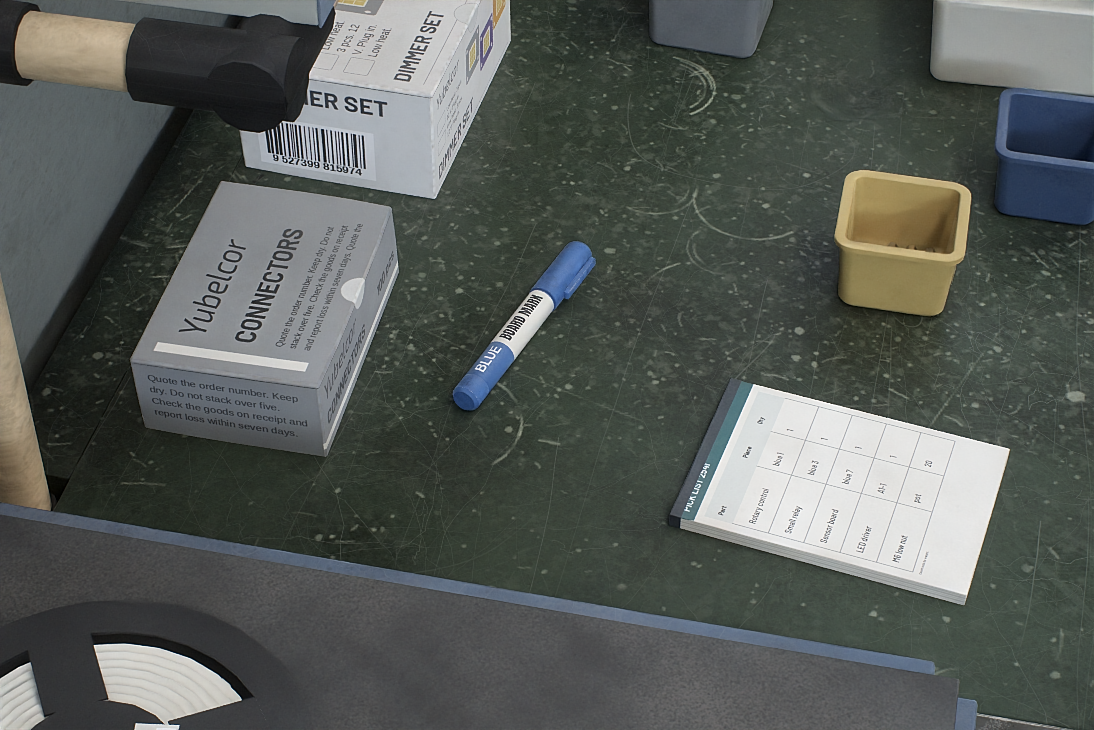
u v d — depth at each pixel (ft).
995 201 3.996
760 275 3.869
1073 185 3.906
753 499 3.417
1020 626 3.257
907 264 3.696
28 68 2.763
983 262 3.900
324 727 2.729
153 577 2.916
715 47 4.368
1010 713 3.133
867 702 2.764
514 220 3.982
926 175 4.092
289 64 2.692
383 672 2.796
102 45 2.732
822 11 4.512
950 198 3.824
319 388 3.422
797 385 3.653
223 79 2.695
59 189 3.781
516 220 3.982
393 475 3.489
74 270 3.909
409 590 2.902
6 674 2.783
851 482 3.446
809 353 3.714
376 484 3.473
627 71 4.343
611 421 3.585
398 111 3.904
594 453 3.529
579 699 2.765
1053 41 4.200
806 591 3.308
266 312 3.539
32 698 2.706
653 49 4.402
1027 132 4.078
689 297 3.822
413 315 3.782
